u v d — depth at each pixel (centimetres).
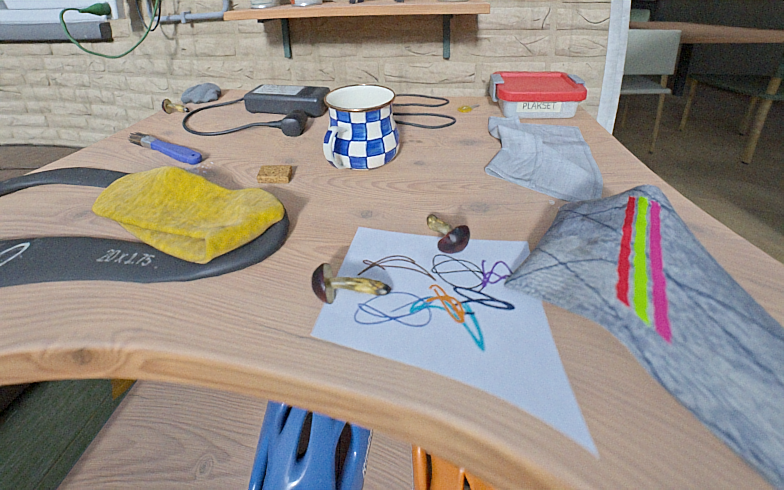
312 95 59.5
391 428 15.8
